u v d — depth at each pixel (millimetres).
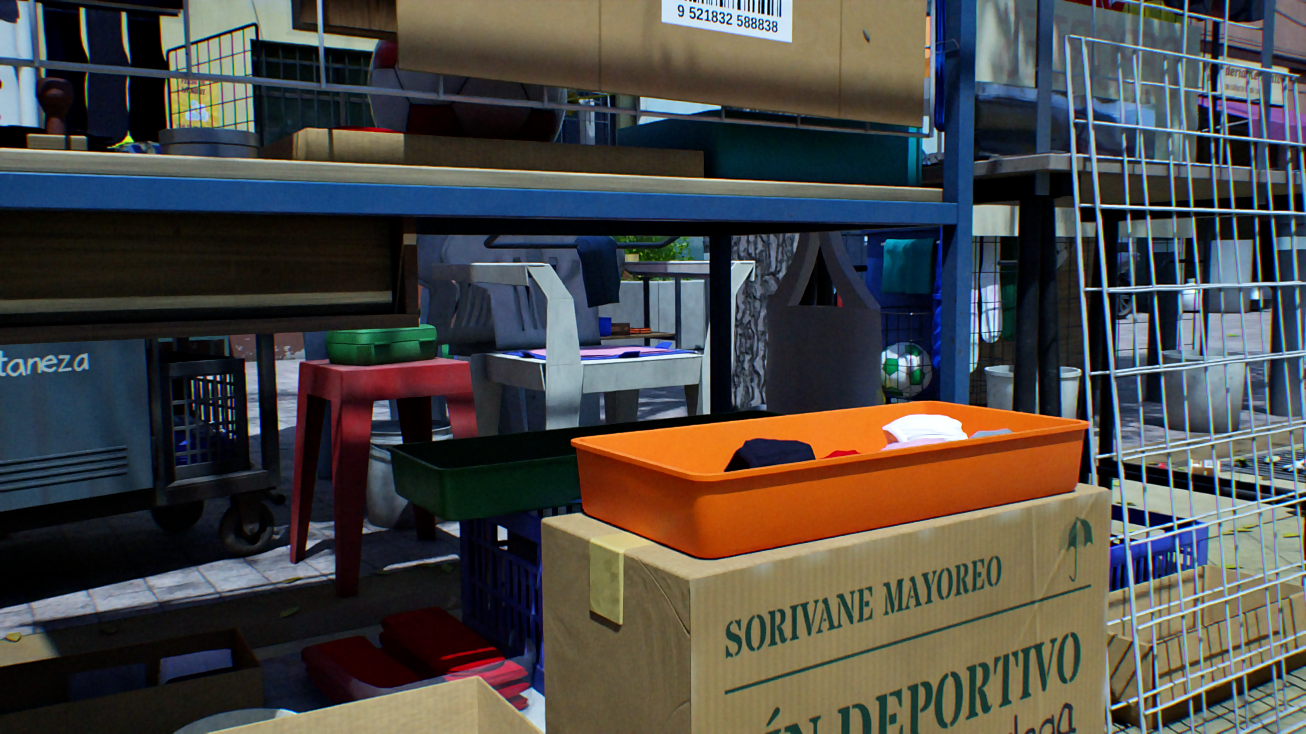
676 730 767
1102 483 2192
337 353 2190
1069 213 3769
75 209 748
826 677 823
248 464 2394
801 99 1121
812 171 1188
